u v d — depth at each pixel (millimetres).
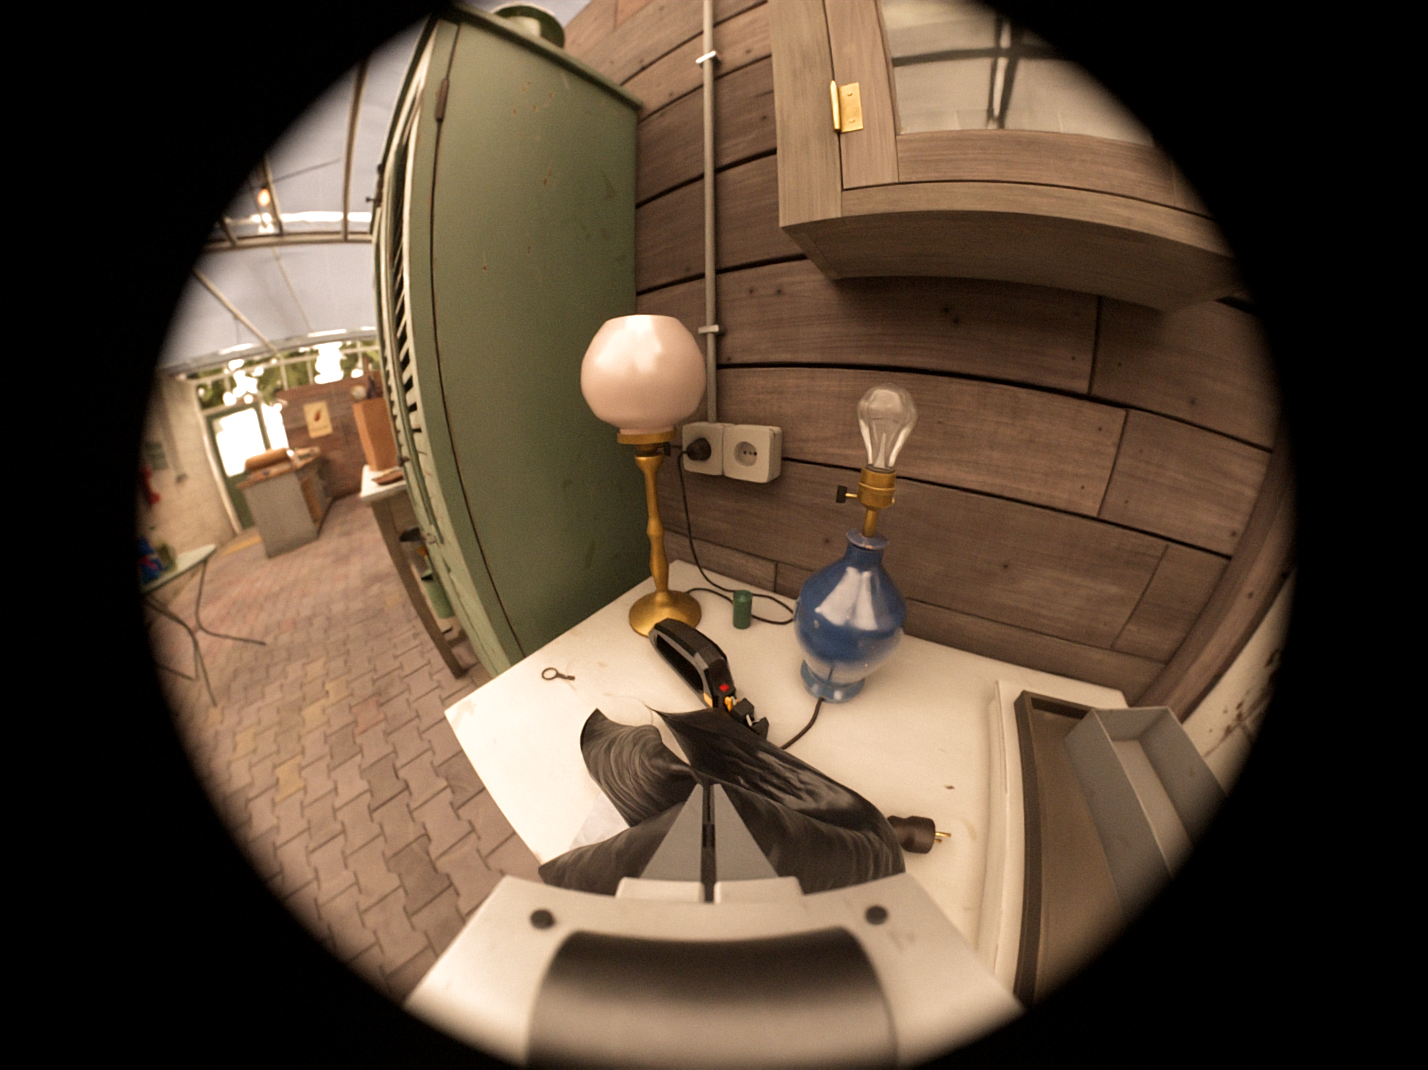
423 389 298
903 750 290
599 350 316
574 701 367
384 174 296
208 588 1105
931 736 299
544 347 425
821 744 313
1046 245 146
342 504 3500
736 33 219
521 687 377
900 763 276
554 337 433
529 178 296
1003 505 336
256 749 438
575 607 591
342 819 429
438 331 291
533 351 412
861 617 293
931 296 302
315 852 298
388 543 812
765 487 538
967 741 281
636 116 369
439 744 795
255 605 1144
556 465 499
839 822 183
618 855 136
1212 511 152
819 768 286
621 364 310
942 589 419
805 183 198
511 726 318
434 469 342
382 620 1334
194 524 1308
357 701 838
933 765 265
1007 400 295
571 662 430
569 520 545
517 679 389
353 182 793
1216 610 148
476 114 191
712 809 113
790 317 412
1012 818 159
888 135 144
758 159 338
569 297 430
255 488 1583
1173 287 97
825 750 306
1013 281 235
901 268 281
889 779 261
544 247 364
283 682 756
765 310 427
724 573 660
